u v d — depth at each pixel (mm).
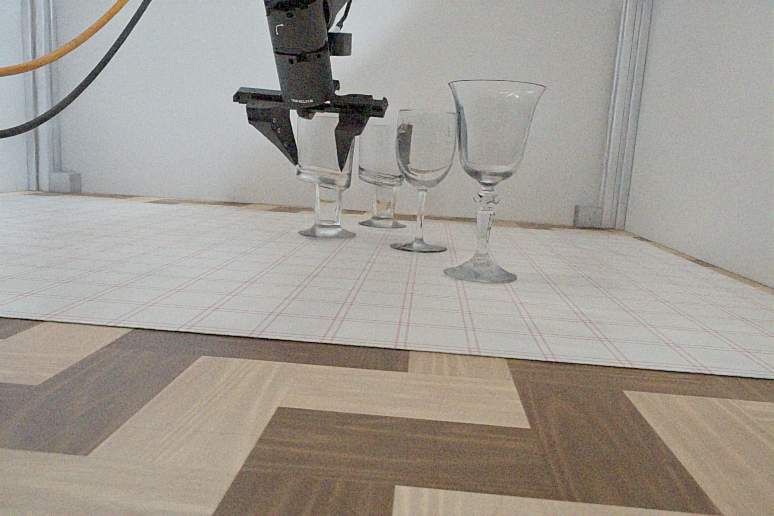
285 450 220
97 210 873
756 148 642
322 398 268
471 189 1096
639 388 303
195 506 183
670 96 887
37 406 243
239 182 1124
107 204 956
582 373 320
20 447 211
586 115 1061
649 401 287
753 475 223
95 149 1133
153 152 1126
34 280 442
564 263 660
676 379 320
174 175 1131
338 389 279
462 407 267
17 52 1060
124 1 453
